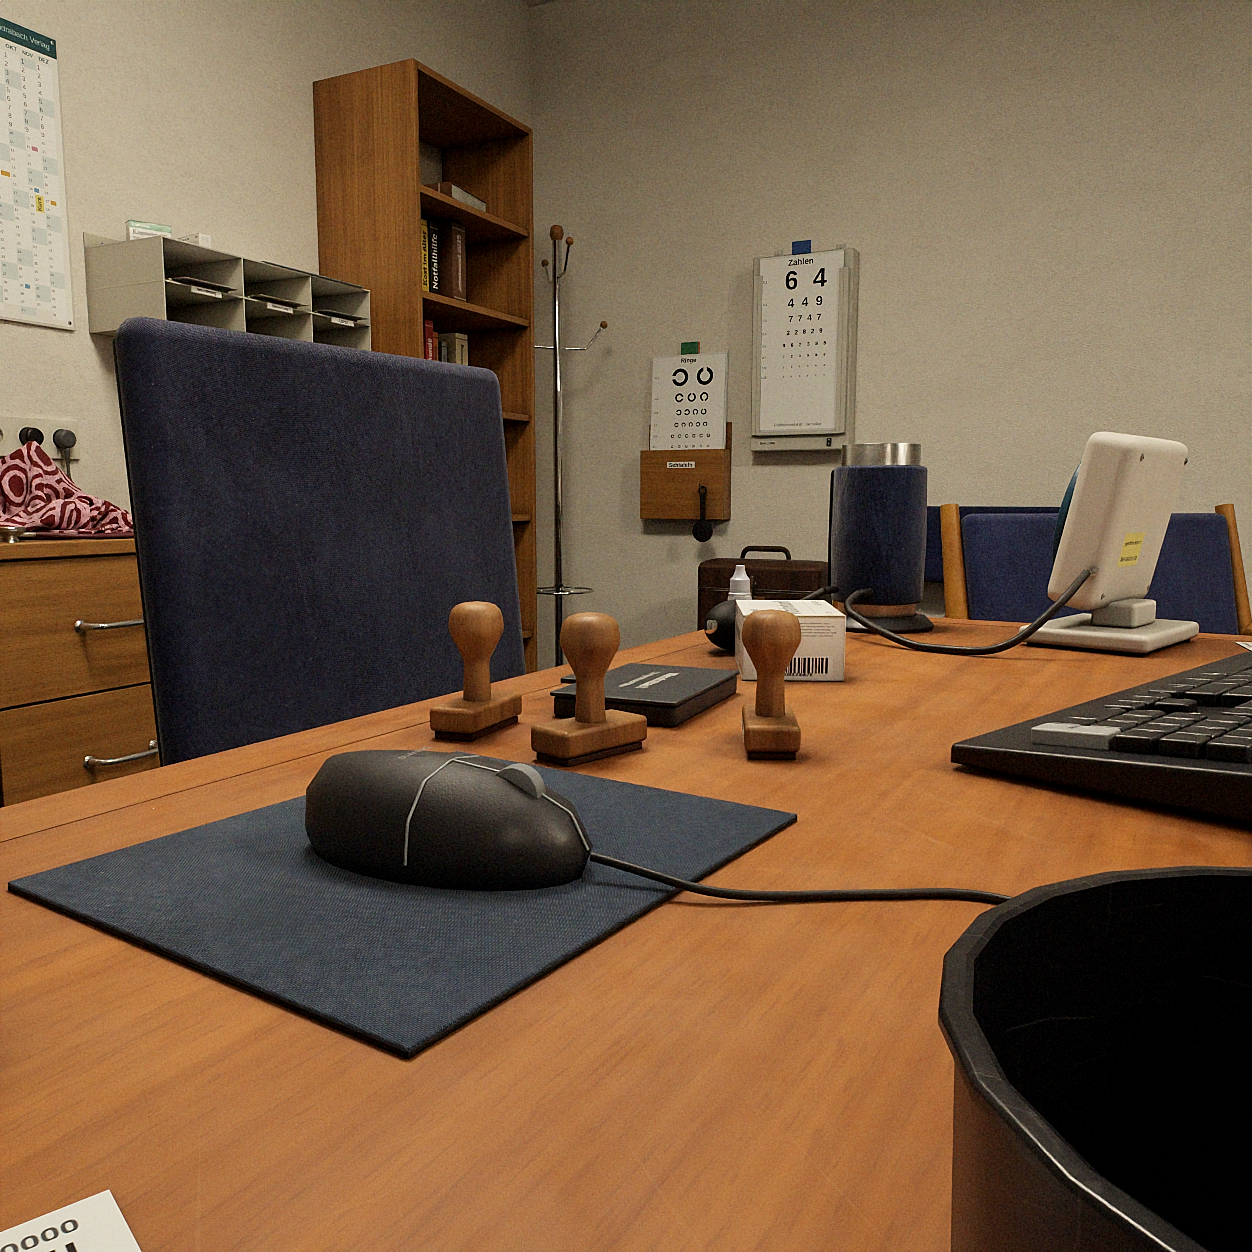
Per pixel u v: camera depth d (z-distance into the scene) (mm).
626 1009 268
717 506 3378
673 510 3450
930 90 3020
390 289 2652
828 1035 255
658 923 322
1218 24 2686
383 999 267
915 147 3055
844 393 3138
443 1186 199
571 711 620
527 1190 198
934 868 370
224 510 826
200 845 385
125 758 1758
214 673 814
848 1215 191
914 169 3063
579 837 351
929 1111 224
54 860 377
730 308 3366
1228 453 2780
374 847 347
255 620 846
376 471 957
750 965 293
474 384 1069
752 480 3395
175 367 796
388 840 345
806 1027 259
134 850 379
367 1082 234
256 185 2551
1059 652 888
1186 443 2822
